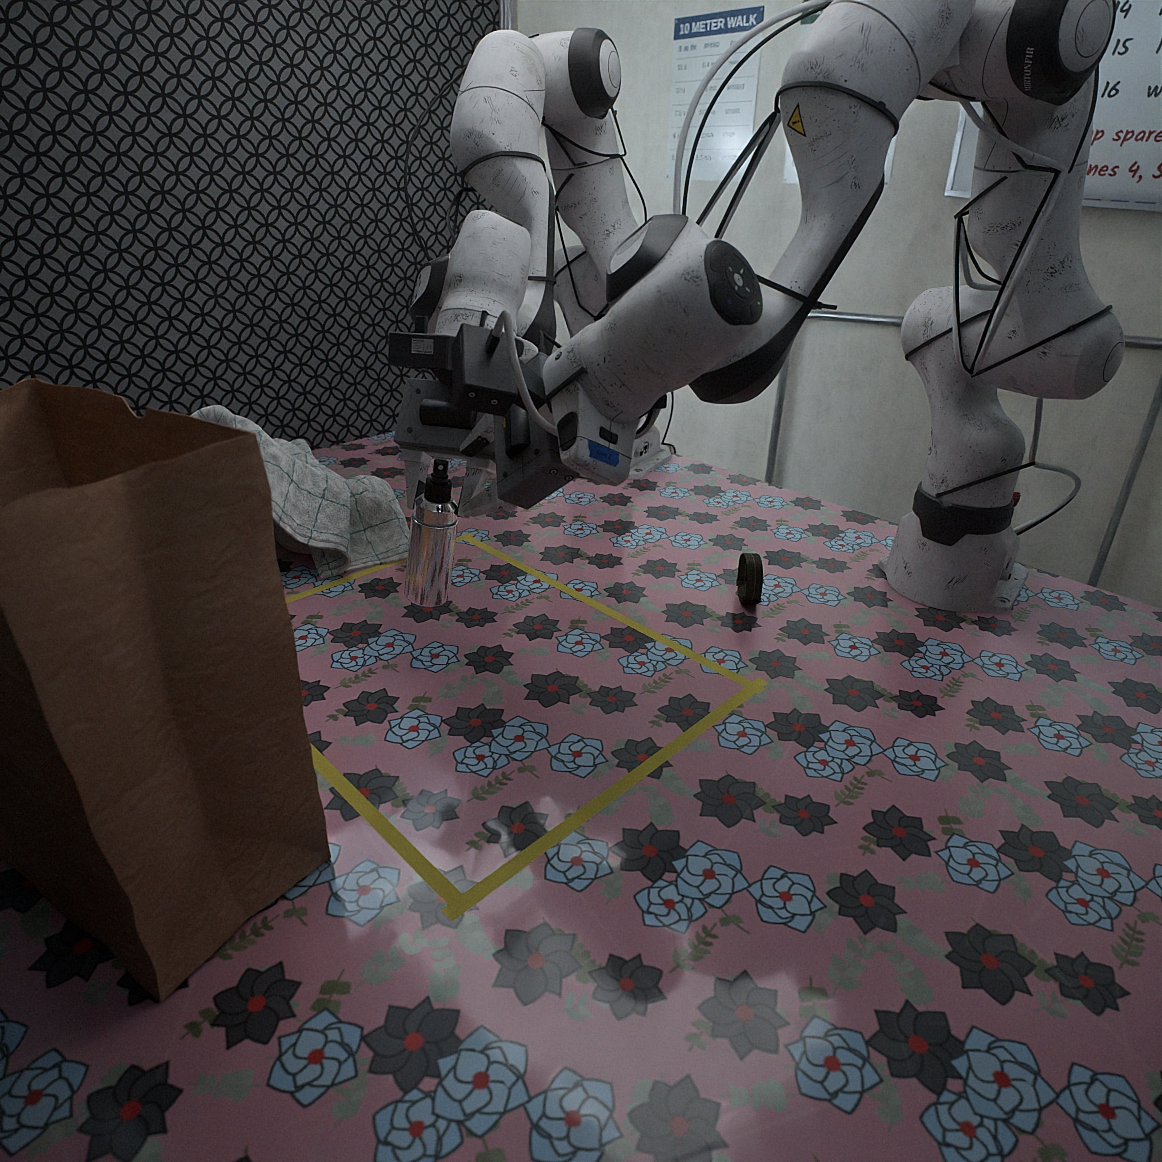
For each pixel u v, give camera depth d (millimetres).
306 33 1236
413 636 915
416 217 1494
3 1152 416
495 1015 503
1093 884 603
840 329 3038
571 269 1284
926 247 2697
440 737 753
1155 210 2110
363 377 1536
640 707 802
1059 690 841
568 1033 493
